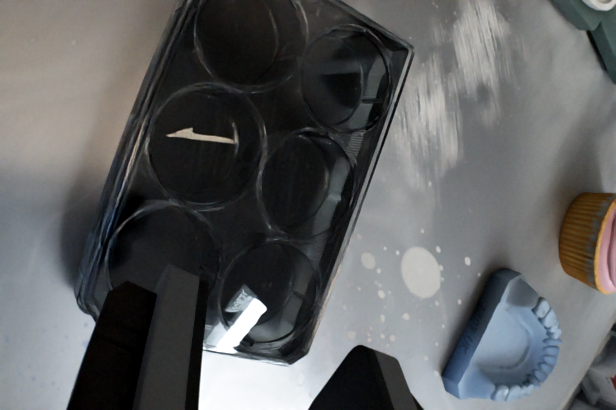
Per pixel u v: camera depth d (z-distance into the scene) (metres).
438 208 0.247
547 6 0.268
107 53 0.167
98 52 0.165
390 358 0.090
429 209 0.245
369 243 0.231
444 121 0.241
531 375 0.272
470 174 0.254
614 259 0.269
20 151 0.158
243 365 0.211
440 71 0.235
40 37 0.154
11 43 0.149
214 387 0.206
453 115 0.243
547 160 0.284
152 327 0.068
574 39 0.285
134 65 0.172
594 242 0.274
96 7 0.162
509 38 0.255
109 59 0.168
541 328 0.270
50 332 0.171
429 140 0.238
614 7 0.278
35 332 0.168
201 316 0.073
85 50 0.163
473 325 0.267
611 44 0.279
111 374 0.059
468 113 0.248
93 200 0.173
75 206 0.170
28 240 0.163
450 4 0.233
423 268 0.248
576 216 0.293
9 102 0.153
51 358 0.172
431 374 0.265
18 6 0.148
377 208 0.230
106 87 0.169
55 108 0.161
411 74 0.228
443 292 0.258
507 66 0.257
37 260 0.166
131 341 0.066
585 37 0.291
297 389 0.226
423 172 0.239
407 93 0.228
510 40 0.256
